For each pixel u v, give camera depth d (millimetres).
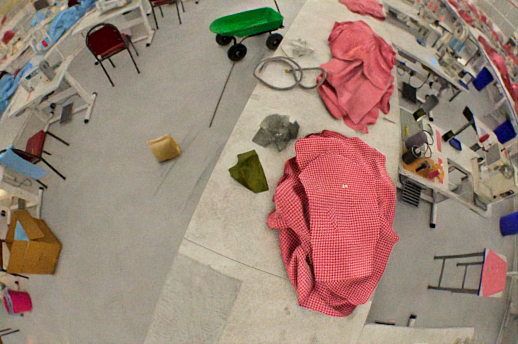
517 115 1524
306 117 1129
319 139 1020
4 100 1219
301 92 1194
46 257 1282
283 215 778
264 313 783
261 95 1175
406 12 2032
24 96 1328
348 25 1448
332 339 732
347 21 1532
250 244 890
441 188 1045
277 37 2263
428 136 1182
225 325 757
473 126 2253
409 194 1758
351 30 1209
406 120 1213
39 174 1448
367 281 790
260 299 805
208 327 748
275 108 1143
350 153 1026
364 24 1585
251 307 791
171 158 1886
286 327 759
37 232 1212
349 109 1090
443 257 1443
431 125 1221
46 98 1932
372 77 1175
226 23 2157
